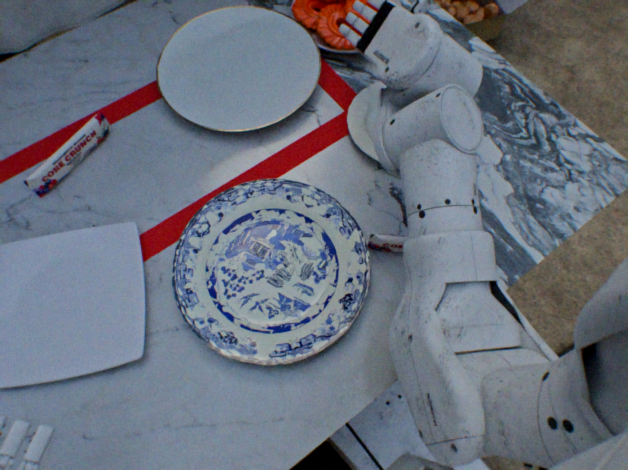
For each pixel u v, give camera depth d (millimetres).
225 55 757
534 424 302
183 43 757
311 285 592
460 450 352
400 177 518
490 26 1704
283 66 746
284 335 555
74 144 643
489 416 346
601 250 1396
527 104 733
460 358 391
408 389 423
